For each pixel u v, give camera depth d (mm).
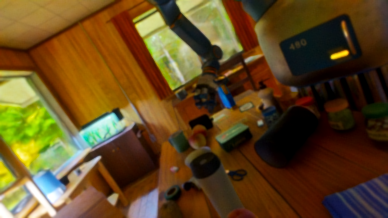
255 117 999
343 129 602
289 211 461
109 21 2880
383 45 537
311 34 607
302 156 595
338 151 546
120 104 3172
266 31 691
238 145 825
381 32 527
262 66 2645
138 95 3173
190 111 2659
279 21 651
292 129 595
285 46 666
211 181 453
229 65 2039
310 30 604
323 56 616
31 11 2170
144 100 3194
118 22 2894
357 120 618
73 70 3029
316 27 592
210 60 808
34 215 1638
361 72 613
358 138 553
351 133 582
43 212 1641
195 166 482
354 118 633
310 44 621
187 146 1067
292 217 445
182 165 932
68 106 3108
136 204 2382
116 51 3037
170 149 1202
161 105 3232
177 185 758
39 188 1523
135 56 2975
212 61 796
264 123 895
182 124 3316
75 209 1004
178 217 593
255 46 3128
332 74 637
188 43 784
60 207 2069
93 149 2848
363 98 645
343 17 547
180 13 725
